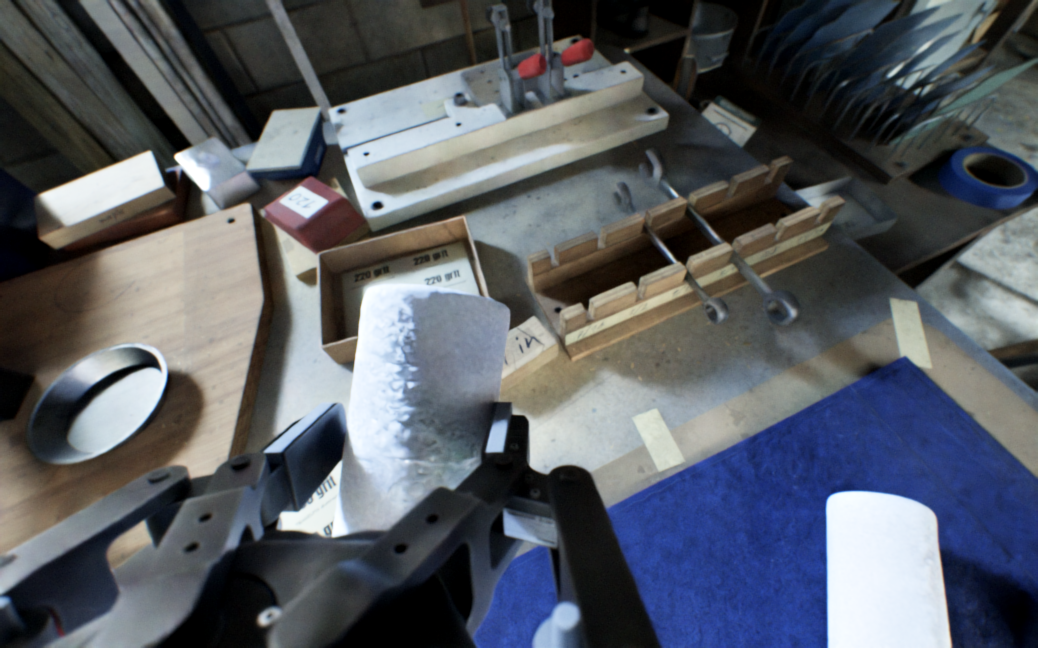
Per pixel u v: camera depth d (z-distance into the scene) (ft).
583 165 1.772
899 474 1.061
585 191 1.689
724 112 2.425
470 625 0.314
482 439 0.495
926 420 1.127
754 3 5.450
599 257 1.399
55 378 1.302
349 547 0.288
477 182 1.663
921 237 1.941
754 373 1.242
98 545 0.304
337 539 0.300
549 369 1.288
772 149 2.318
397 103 1.978
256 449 1.212
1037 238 5.152
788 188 1.629
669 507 1.053
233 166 1.749
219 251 1.548
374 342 0.464
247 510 0.318
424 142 1.657
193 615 0.215
